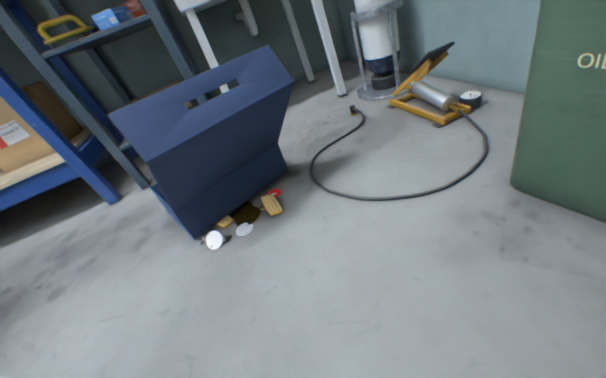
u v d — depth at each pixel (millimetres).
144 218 976
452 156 721
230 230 769
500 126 756
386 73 1144
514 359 364
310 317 498
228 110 556
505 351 374
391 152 821
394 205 649
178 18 1397
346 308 490
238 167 787
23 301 813
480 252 493
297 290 551
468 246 509
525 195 557
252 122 644
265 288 579
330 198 742
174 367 504
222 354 495
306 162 928
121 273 771
